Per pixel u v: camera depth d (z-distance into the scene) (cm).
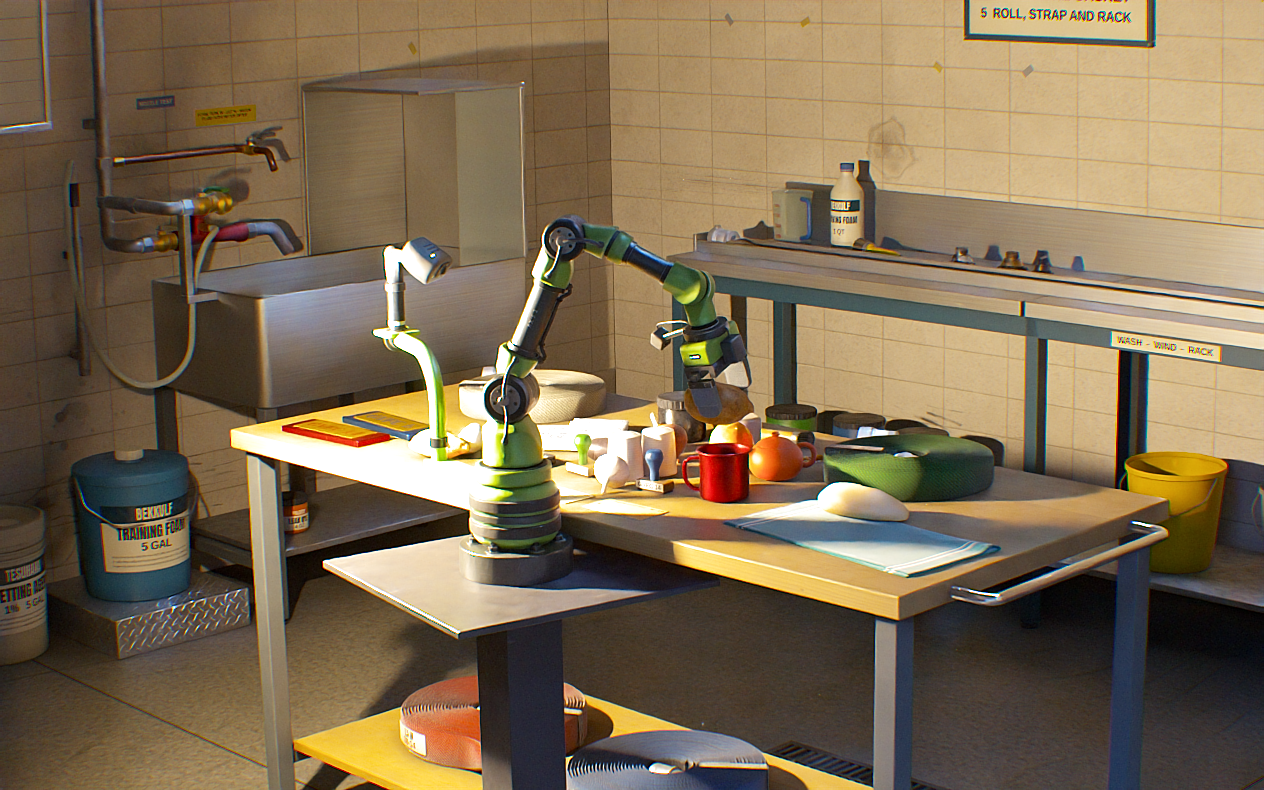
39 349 558.8
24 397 557.5
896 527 332.7
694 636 541.8
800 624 549.2
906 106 604.9
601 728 428.2
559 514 341.8
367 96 616.0
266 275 600.3
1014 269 562.7
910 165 607.2
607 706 440.5
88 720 487.4
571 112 678.5
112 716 490.0
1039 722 475.1
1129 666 349.6
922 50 597.4
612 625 552.0
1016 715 480.0
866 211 618.8
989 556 316.8
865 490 336.6
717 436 367.9
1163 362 557.5
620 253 326.5
